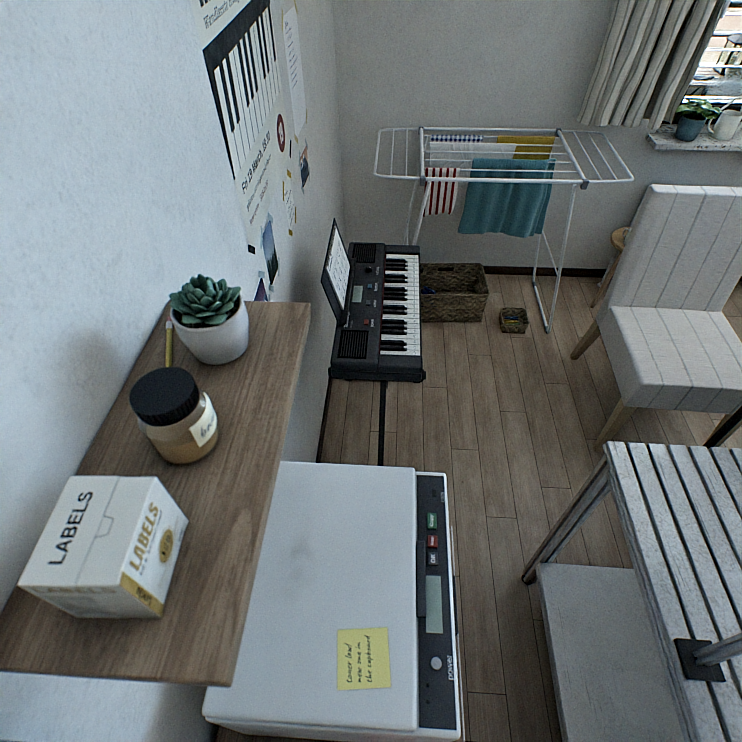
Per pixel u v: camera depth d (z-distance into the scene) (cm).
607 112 203.0
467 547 180.6
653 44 184.7
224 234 84.3
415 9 198.1
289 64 127.0
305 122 151.9
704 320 194.6
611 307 202.7
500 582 171.8
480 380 237.4
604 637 139.1
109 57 49.4
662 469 102.9
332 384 236.3
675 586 87.3
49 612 37.7
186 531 42.2
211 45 75.2
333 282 138.3
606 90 198.0
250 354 57.0
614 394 230.7
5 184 37.0
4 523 38.1
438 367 243.6
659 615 84.1
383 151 243.6
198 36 70.6
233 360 56.3
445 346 253.9
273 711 63.2
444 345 254.4
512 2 194.5
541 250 282.7
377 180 255.6
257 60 99.1
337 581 74.4
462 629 161.5
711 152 234.6
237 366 55.7
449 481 199.5
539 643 158.5
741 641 68.5
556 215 265.1
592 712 127.0
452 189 203.6
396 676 65.8
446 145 215.9
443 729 63.5
